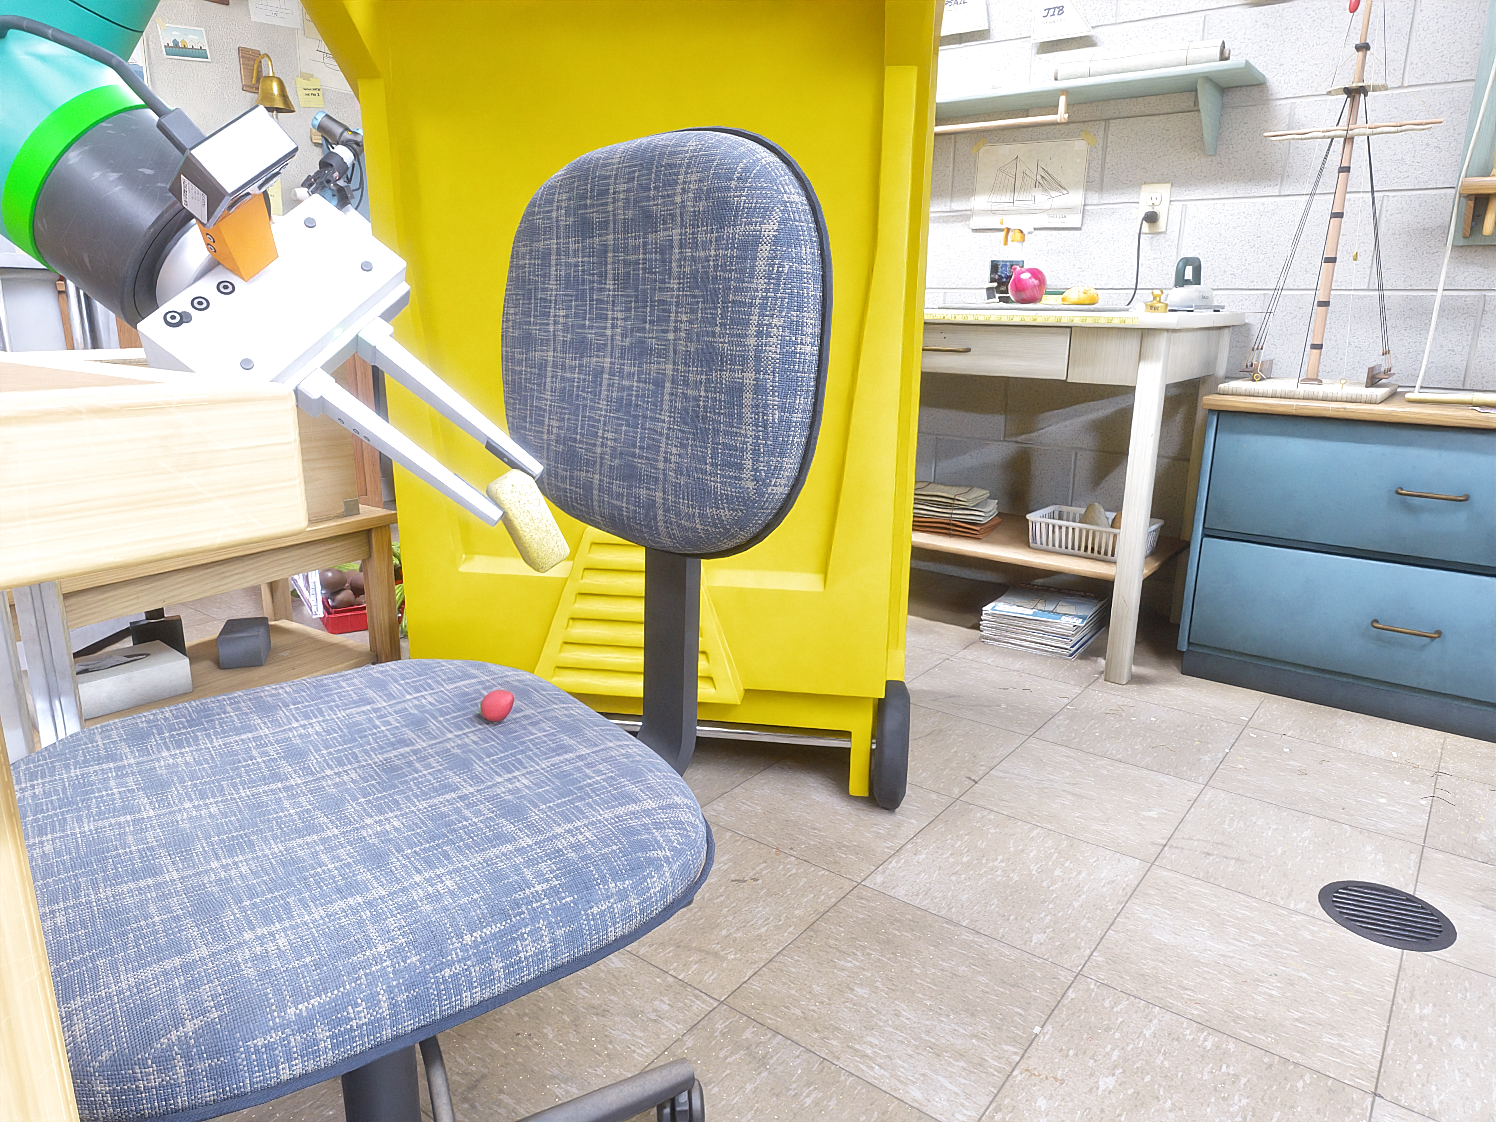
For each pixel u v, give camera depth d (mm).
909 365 1648
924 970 1193
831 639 1461
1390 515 1842
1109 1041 1082
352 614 2348
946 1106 992
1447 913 1316
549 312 778
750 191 582
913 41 1206
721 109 1306
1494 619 1777
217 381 215
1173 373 2036
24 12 458
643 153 663
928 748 1784
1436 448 1779
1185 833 1508
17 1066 239
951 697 2014
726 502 619
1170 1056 1061
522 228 806
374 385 3560
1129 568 2031
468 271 1418
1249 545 2000
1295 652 1987
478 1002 503
